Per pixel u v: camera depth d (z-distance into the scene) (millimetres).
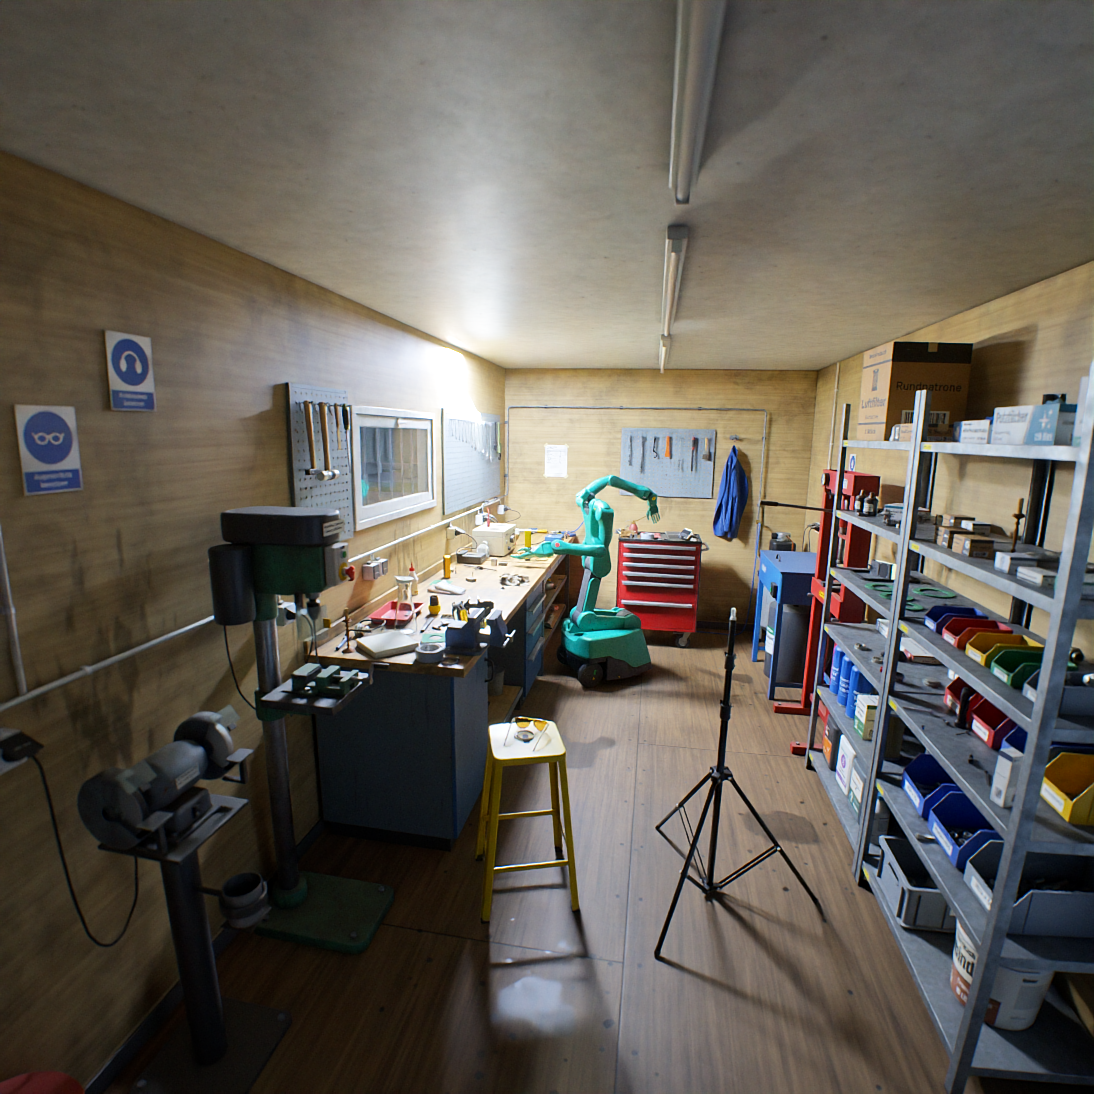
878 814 2435
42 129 1118
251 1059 1628
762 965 2012
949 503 2732
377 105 1074
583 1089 1600
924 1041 1720
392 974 1957
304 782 2529
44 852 1375
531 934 2142
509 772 3207
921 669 2484
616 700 4115
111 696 1563
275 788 2091
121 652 1591
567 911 2254
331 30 858
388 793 2549
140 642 1654
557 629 5603
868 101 1015
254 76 973
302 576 1888
